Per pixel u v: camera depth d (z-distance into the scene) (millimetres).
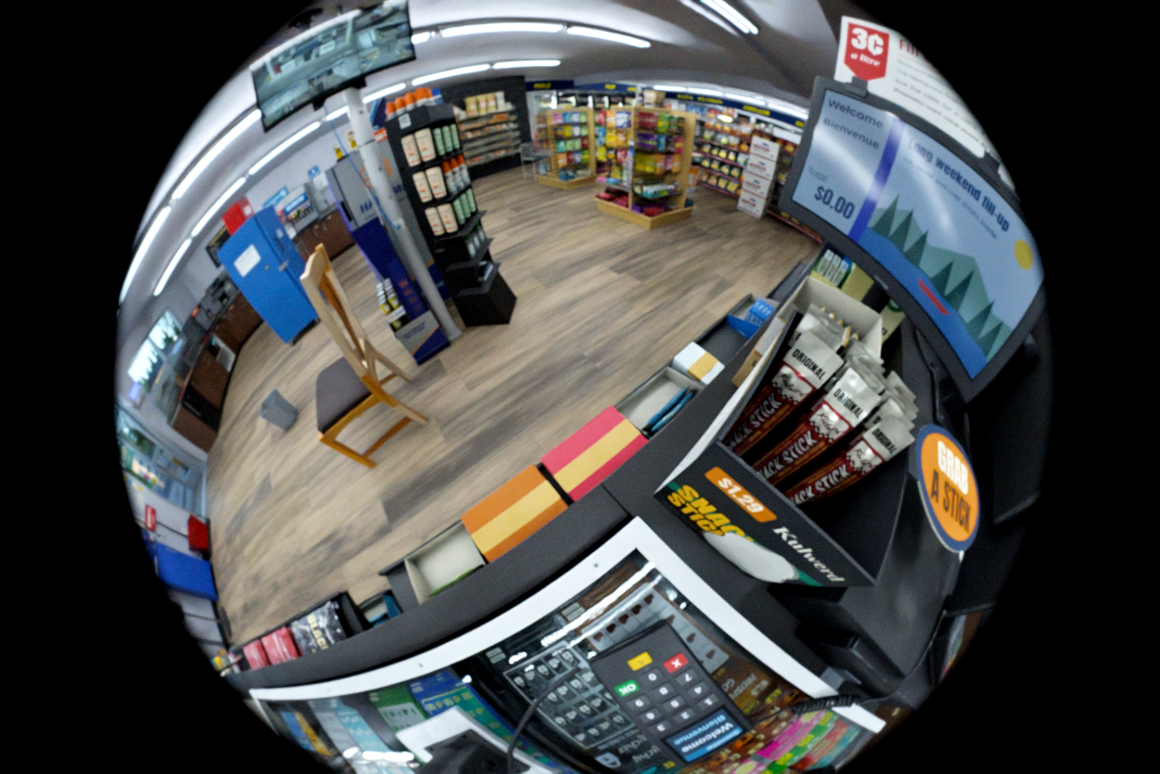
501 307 1725
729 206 3190
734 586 215
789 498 222
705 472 158
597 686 155
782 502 110
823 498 188
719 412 341
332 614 225
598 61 2454
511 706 130
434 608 208
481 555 349
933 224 76
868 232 168
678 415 342
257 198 1399
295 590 661
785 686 107
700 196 3371
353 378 1005
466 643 155
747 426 238
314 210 2434
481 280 1538
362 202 1005
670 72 2647
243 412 1452
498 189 3852
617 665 134
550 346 1665
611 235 2479
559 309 1854
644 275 2058
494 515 367
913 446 104
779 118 3748
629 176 2175
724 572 227
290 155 1392
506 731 106
